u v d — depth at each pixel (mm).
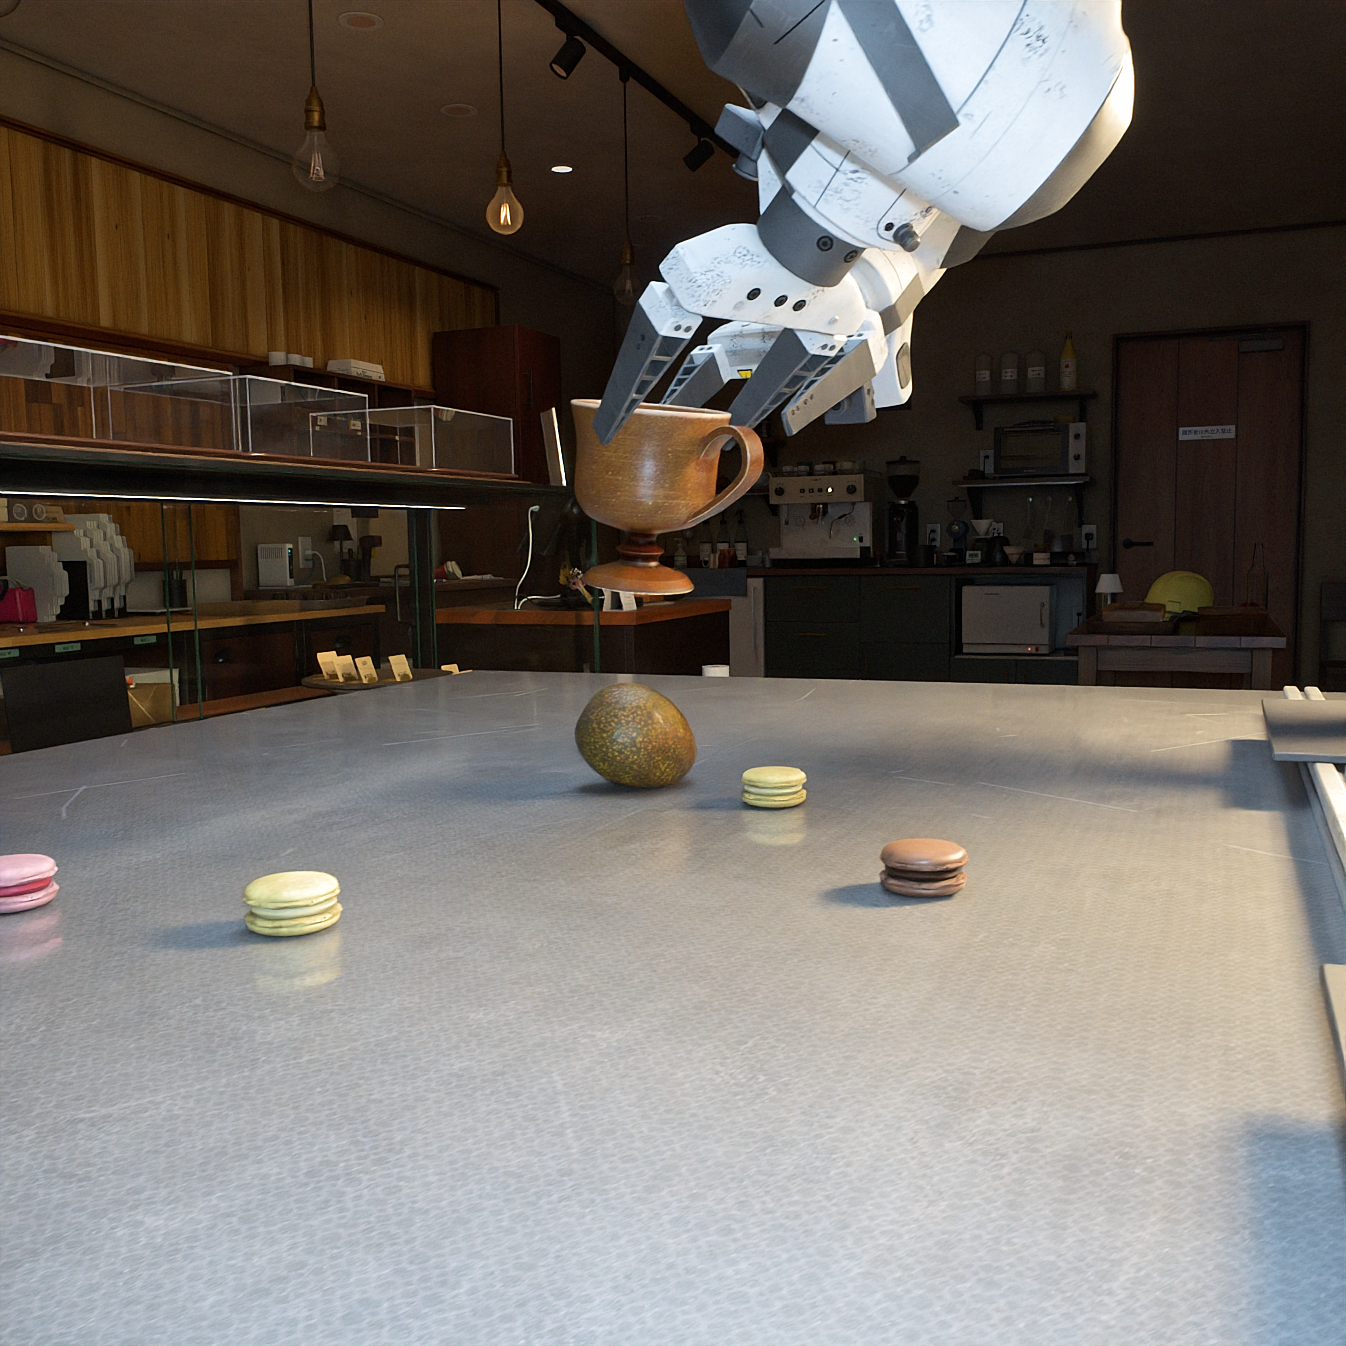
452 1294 302
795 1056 439
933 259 932
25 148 3707
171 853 751
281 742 1180
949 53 463
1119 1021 465
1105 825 783
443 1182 356
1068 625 6653
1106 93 477
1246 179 5297
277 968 541
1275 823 780
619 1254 318
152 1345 284
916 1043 449
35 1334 288
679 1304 297
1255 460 6375
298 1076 429
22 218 3704
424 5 3467
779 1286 303
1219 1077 416
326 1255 320
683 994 502
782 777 842
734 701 1428
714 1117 394
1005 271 6613
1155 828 772
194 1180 359
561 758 1065
